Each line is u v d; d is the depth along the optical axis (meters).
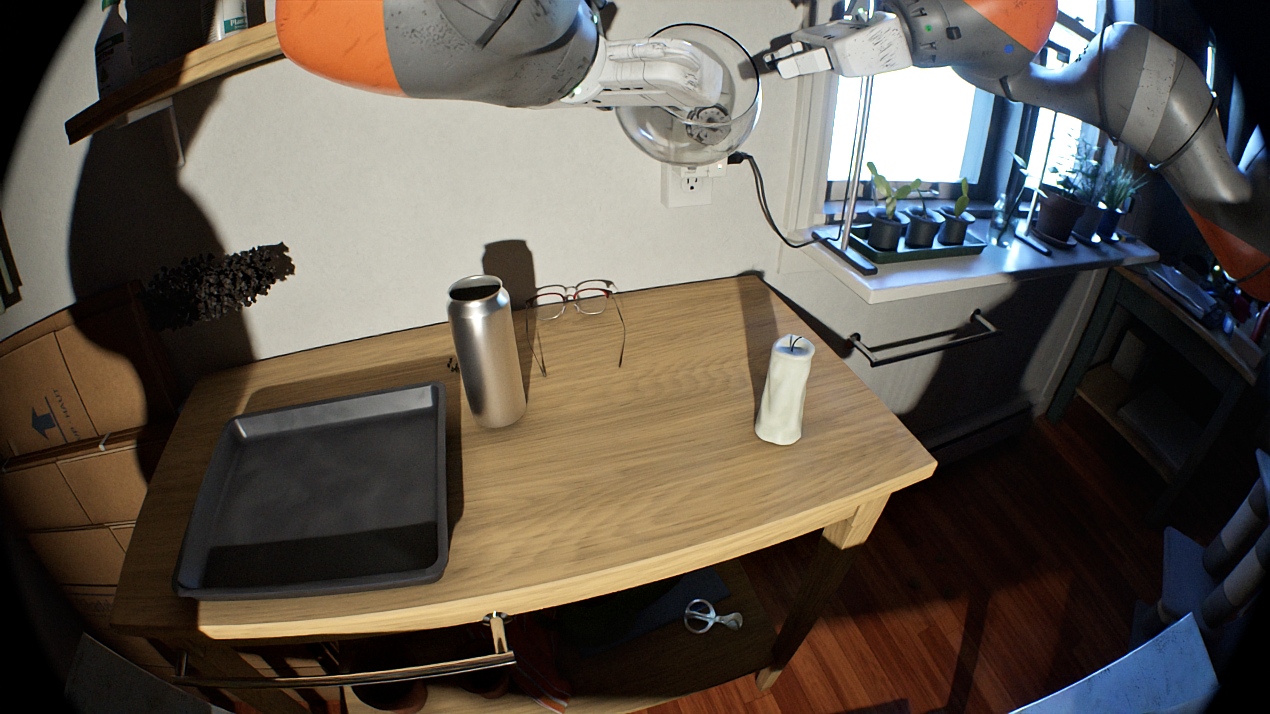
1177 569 0.748
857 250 0.794
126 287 0.512
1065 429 1.675
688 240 0.835
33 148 0.326
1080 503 1.370
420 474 0.522
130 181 0.465
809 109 0.735
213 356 0.669
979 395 1.455
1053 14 0.324
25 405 0.467
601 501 0.506
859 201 0.954
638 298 0.825
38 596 0.557
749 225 0.852
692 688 0.871
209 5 0.332
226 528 0.437
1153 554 1.126
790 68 0.425
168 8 0.357
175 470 0.497
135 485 0.594
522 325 0.763
